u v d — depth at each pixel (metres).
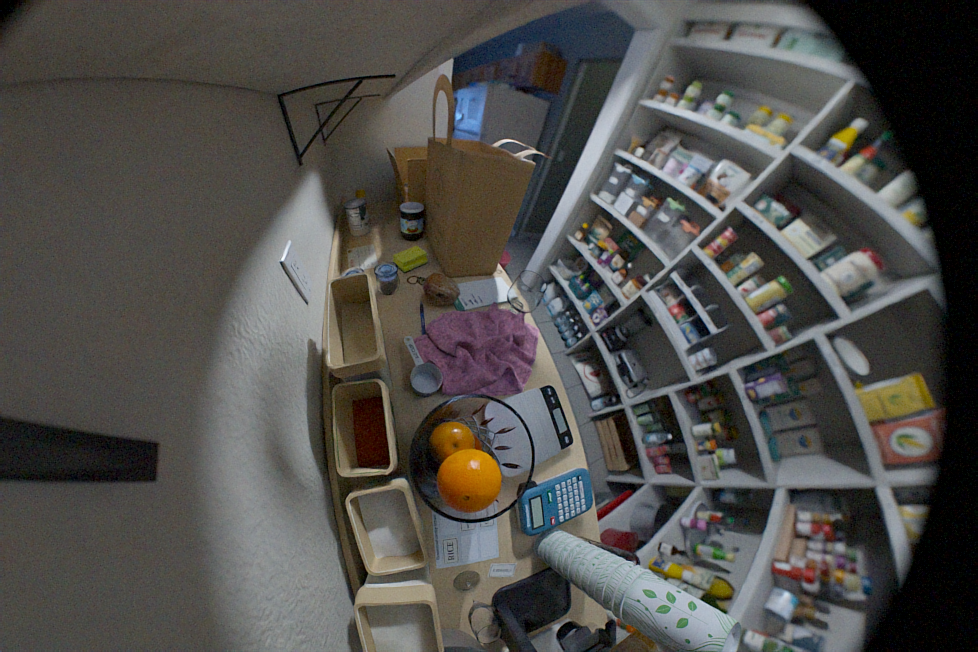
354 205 0.561
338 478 0.302
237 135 0.102
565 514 0.274
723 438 0.338
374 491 0.230
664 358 0.775
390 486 0.233
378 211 0.786
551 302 1.580
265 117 0.135
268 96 0.122
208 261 0.112
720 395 0.379
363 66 0.109
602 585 0.112
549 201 1.707
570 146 1.034
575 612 0.186
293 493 0.190
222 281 0.133
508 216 0.382
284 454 0.200
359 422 0.347
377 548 0.224
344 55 0.073
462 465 0.193
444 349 0.448
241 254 0.158
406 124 0.501
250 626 0.054
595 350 1.434
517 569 0.262
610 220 0.908
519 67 0.573
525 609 0.209
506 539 0.295
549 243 1.224
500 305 0.531
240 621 0.051
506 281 0.575
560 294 1.612
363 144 0.557
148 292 0.061
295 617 0.093
